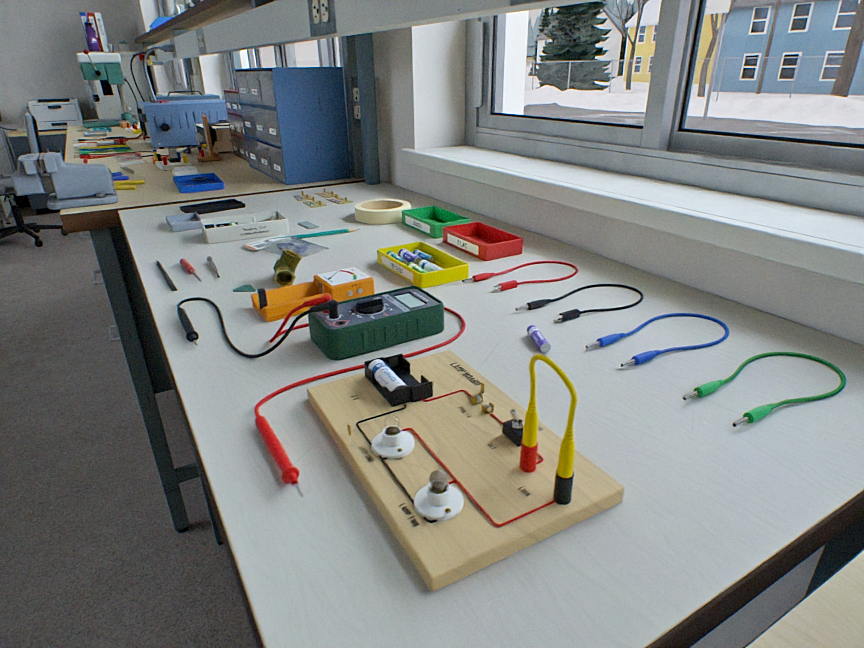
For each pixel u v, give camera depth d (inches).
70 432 77.17
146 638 48.90
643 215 28.01
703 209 26.60
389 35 47.29
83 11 196.72
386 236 36.27
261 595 11.56
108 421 79.48
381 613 11.14
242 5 52.84
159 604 52.01
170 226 38.06
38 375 91.91
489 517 12.76
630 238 30.13
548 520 12.73
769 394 18.32
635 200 28.58
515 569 12.07
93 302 120.92
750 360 20.22
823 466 15.01
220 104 80.64
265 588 11.71
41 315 114.78
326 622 10.97
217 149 72.94
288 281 28.32
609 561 12.23
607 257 31.87
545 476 14.09
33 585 54.14
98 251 46.13
